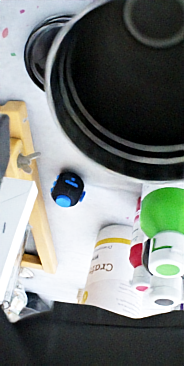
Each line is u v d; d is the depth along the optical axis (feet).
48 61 0.341
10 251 0.778
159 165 0.471
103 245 1.409
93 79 0.516
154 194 0.755
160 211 0.717
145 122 0.538
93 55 0.524
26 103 1.074
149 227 0.742
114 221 1.467
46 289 2.313
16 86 1.028
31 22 0.838
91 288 1.262
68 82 0.431
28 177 1.238
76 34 0.378
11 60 0.951
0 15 0.830
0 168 0.312
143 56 0.713
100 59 0.558
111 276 1.263
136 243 1.108
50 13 0.807
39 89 1.020
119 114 0.533
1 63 0.966
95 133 0.474
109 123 0.504
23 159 1.074
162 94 0.599
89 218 1.492
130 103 0.568
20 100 1.069
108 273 1.277
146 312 2.271
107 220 1.473
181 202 0.710
